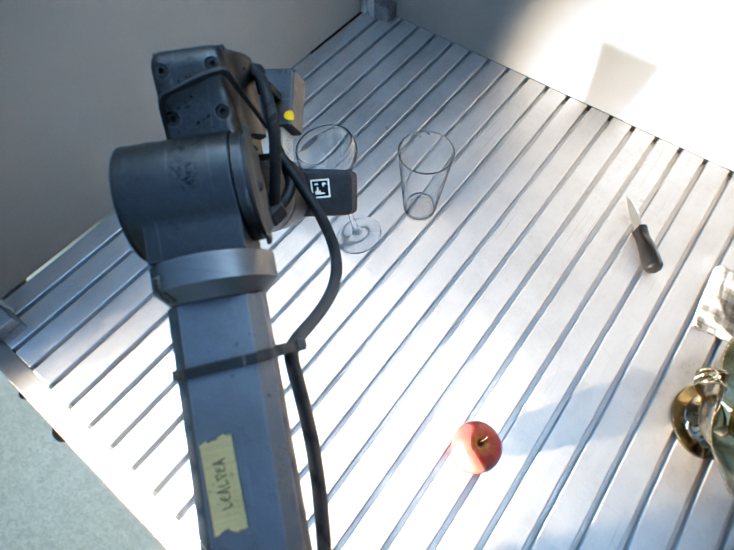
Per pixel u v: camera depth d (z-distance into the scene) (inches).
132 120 31.39
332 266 11.01
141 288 31.10
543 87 39.48
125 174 7.79
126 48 28.46
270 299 30.61
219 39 33.44
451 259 31.85
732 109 32.09
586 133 37.02
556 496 25.44
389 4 42.70
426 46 42.11
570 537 24.13
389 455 26.06
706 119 33.59
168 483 25.56
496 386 27.78
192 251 7.93
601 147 36.32
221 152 7.98
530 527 24.36
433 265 31.68
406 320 29.81
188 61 9.57
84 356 29.22
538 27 36.39
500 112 38.20
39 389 28.17
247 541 7.58
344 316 29.99
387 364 28.96
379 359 28.63
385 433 26.61
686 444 25.96
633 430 26.99
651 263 30.18
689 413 26.59
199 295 7.83
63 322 30.04
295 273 31.49
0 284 30.28
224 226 8.01
